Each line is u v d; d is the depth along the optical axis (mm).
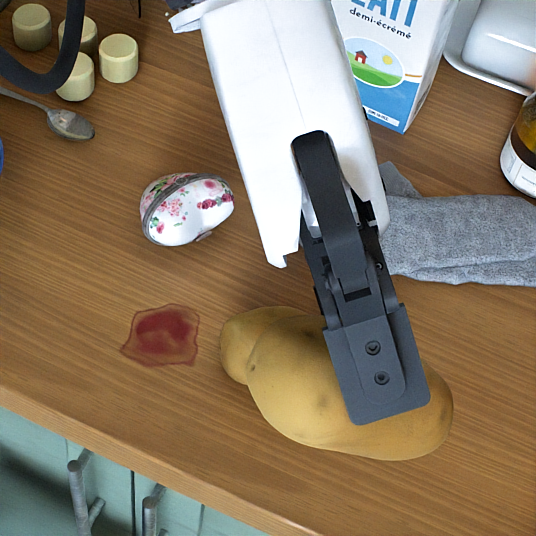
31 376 689
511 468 689
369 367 369
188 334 721
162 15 907
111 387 692
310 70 351
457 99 886
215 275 753
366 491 668
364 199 357
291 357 392
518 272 774
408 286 766
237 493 658
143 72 863
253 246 772
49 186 783
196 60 878
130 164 804
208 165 812
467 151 852
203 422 685
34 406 684
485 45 877
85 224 767
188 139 825
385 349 368
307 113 352
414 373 377
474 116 877
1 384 684
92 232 763
